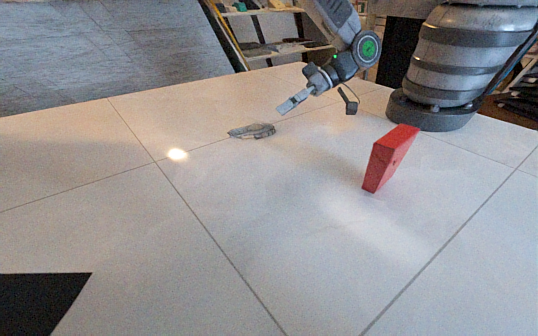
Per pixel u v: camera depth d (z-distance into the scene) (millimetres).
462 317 160
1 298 130
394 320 158
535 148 330
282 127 368
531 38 542
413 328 155
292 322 157
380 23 2212
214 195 249
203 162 294
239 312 161
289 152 314
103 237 206
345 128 368
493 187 265
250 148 320
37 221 219
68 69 776
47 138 333
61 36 711
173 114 398
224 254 195
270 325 155
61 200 240
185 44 933
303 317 159
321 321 157
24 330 137
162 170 280
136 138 336
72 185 258
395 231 216
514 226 222
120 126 363
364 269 186
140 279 178
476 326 156
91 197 244
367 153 314
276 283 177
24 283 141
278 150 317
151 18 807
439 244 205
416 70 299
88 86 845
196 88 496
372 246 203
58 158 296
